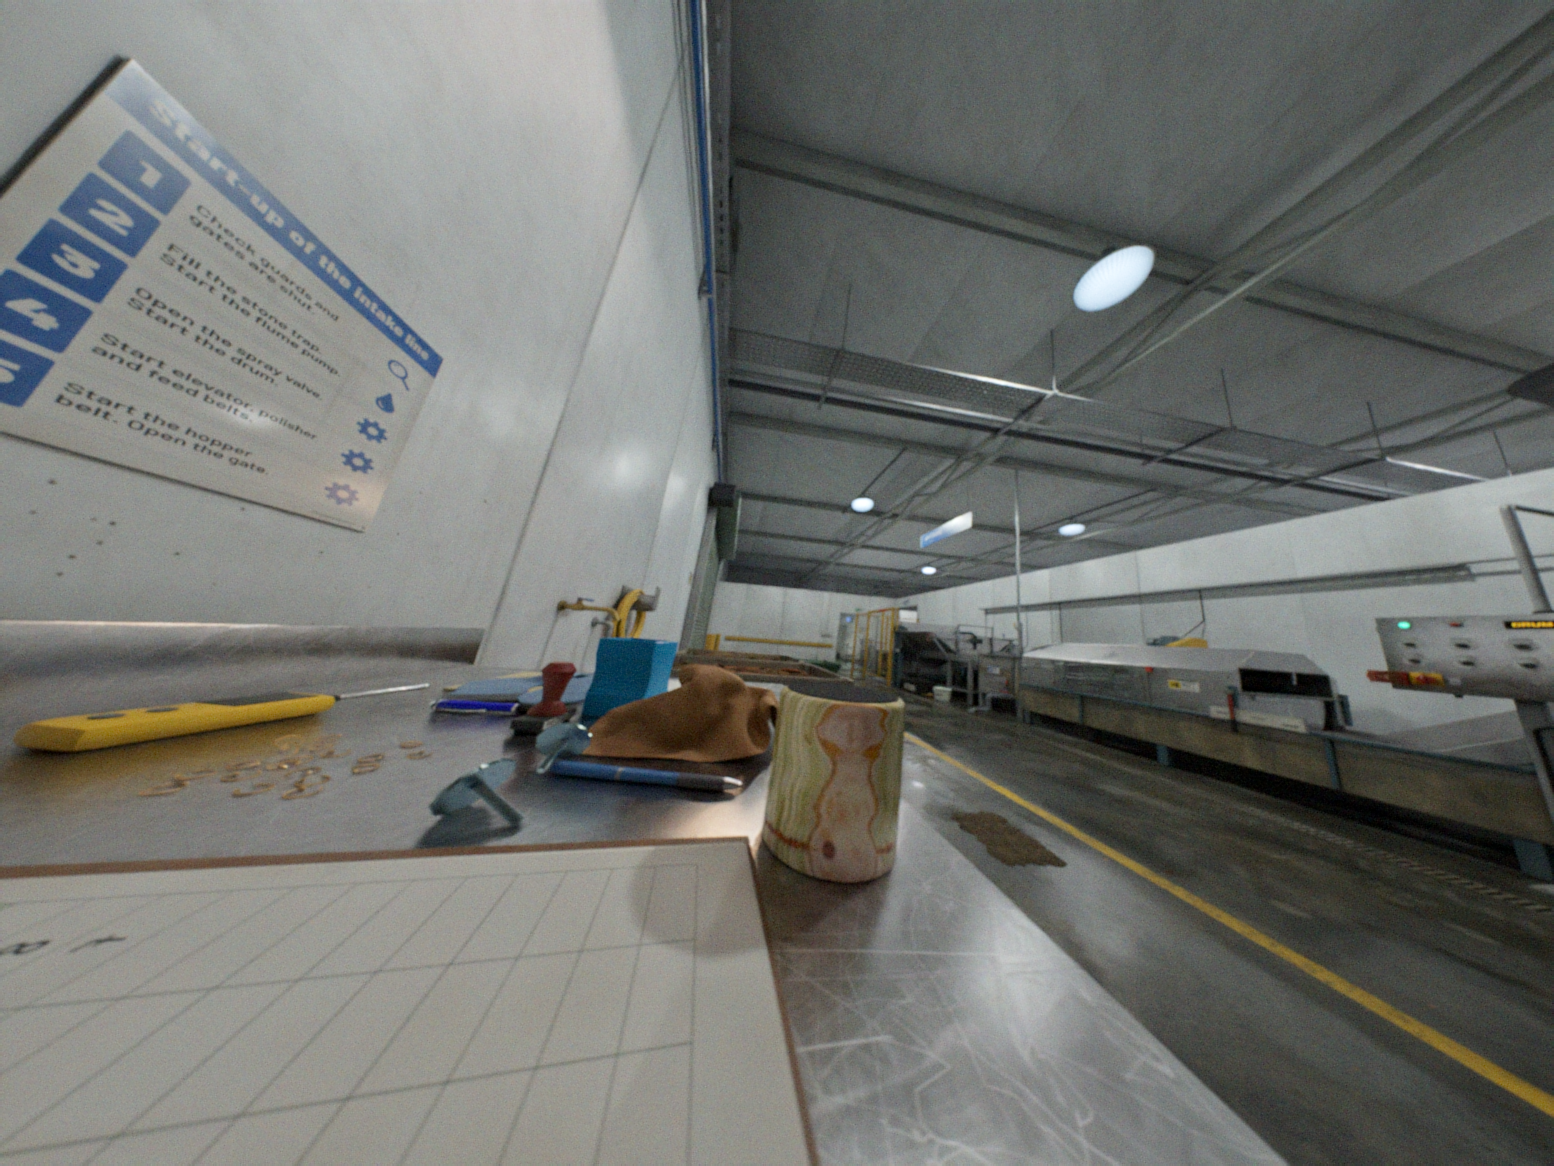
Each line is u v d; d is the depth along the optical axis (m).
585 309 0.928
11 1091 0.066
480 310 0.609
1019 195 2.348
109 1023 0.077
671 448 2.080
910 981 0.105
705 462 3.522
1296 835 1.645
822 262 2.863
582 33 0.737
